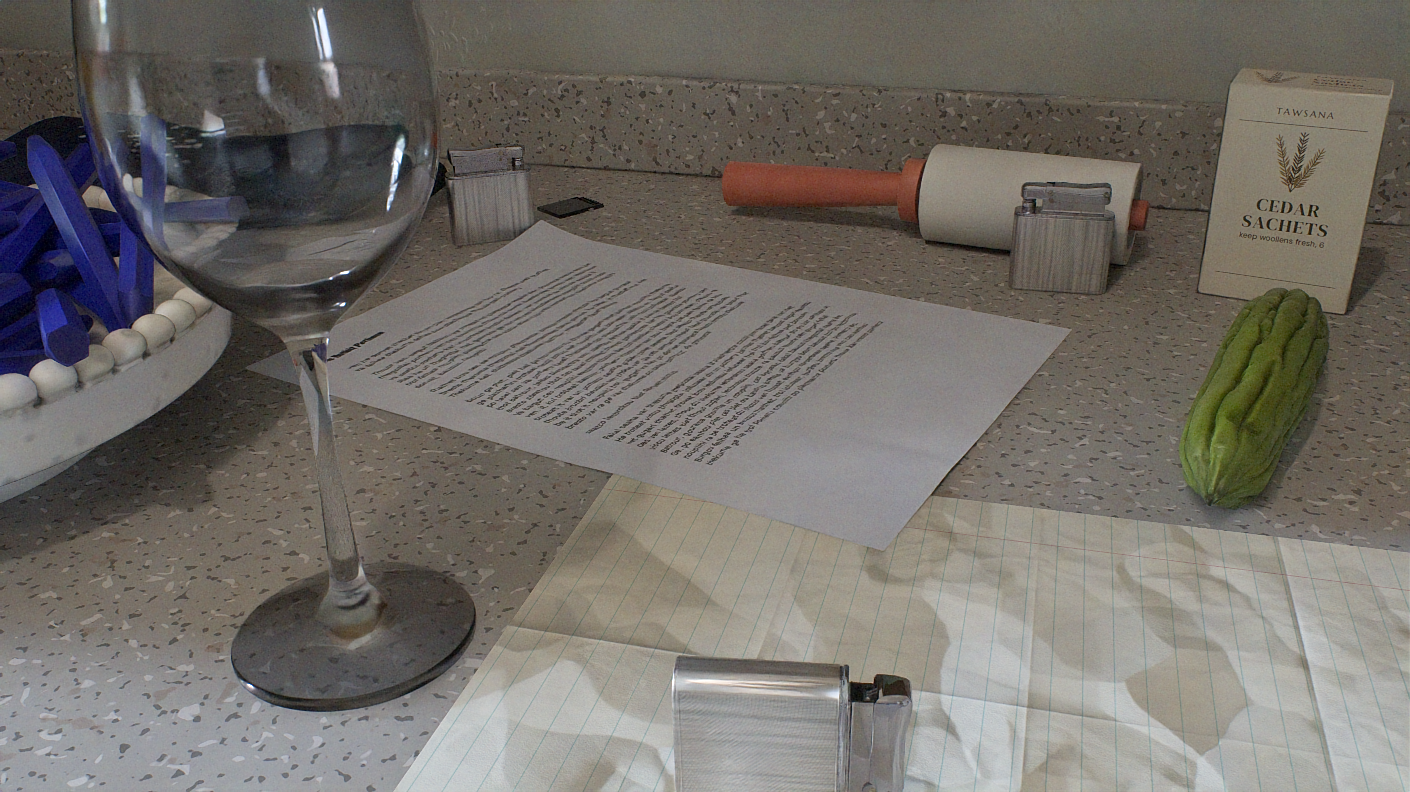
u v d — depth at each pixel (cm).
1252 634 36.1
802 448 46.6
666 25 78.1
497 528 42.2
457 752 32.3
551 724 33.2
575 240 68.6
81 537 42.2
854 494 43.5
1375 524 41.4
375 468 46.2
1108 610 37.2
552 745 32.4
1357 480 44.0
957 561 39.7
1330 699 33.4
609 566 39.9
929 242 67.6
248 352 56.0
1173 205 71.8
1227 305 58.8
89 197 56.9
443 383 52.5
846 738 27.6
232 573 40.1
